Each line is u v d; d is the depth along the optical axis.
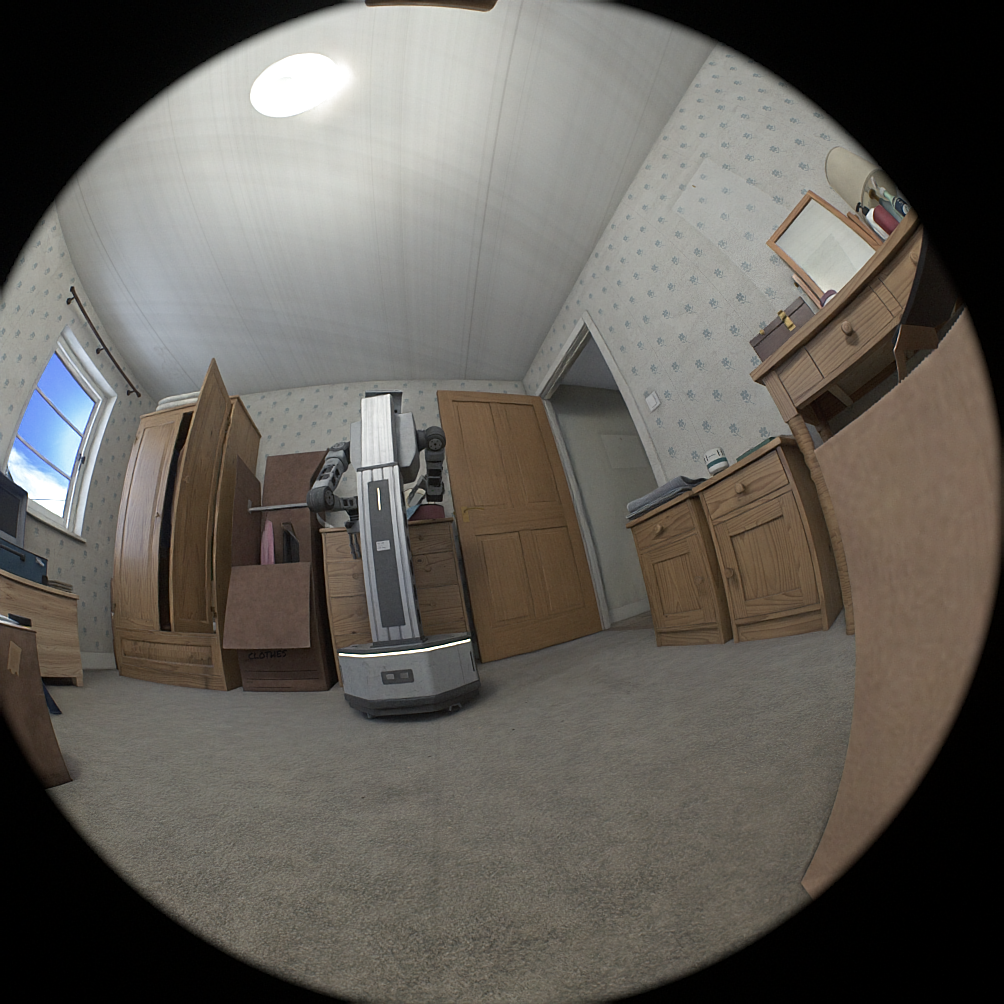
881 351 0.308
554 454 2.631
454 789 0.437
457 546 2.423
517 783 0.433
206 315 1.523
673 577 1.150
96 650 0.949
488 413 2.595
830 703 0.243
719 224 0.837
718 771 0.272
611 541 2.749
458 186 1.242
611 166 1.095
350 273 1.682
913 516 0.052
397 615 1.035
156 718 0.562
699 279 1.086
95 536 1.199
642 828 0.223
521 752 0.567
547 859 0.213
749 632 0.787
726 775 0.253
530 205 1.408
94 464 1.208
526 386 3.093
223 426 1.665
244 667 1.322
